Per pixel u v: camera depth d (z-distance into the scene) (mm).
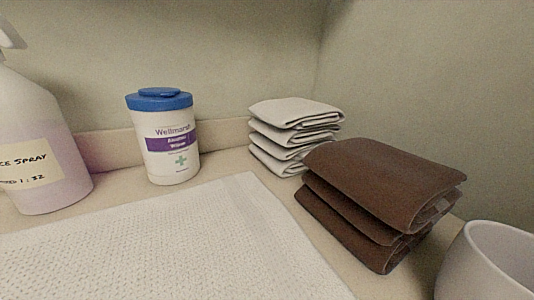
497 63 260
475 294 136
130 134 363
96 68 314
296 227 261
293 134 349
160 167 317
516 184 262
